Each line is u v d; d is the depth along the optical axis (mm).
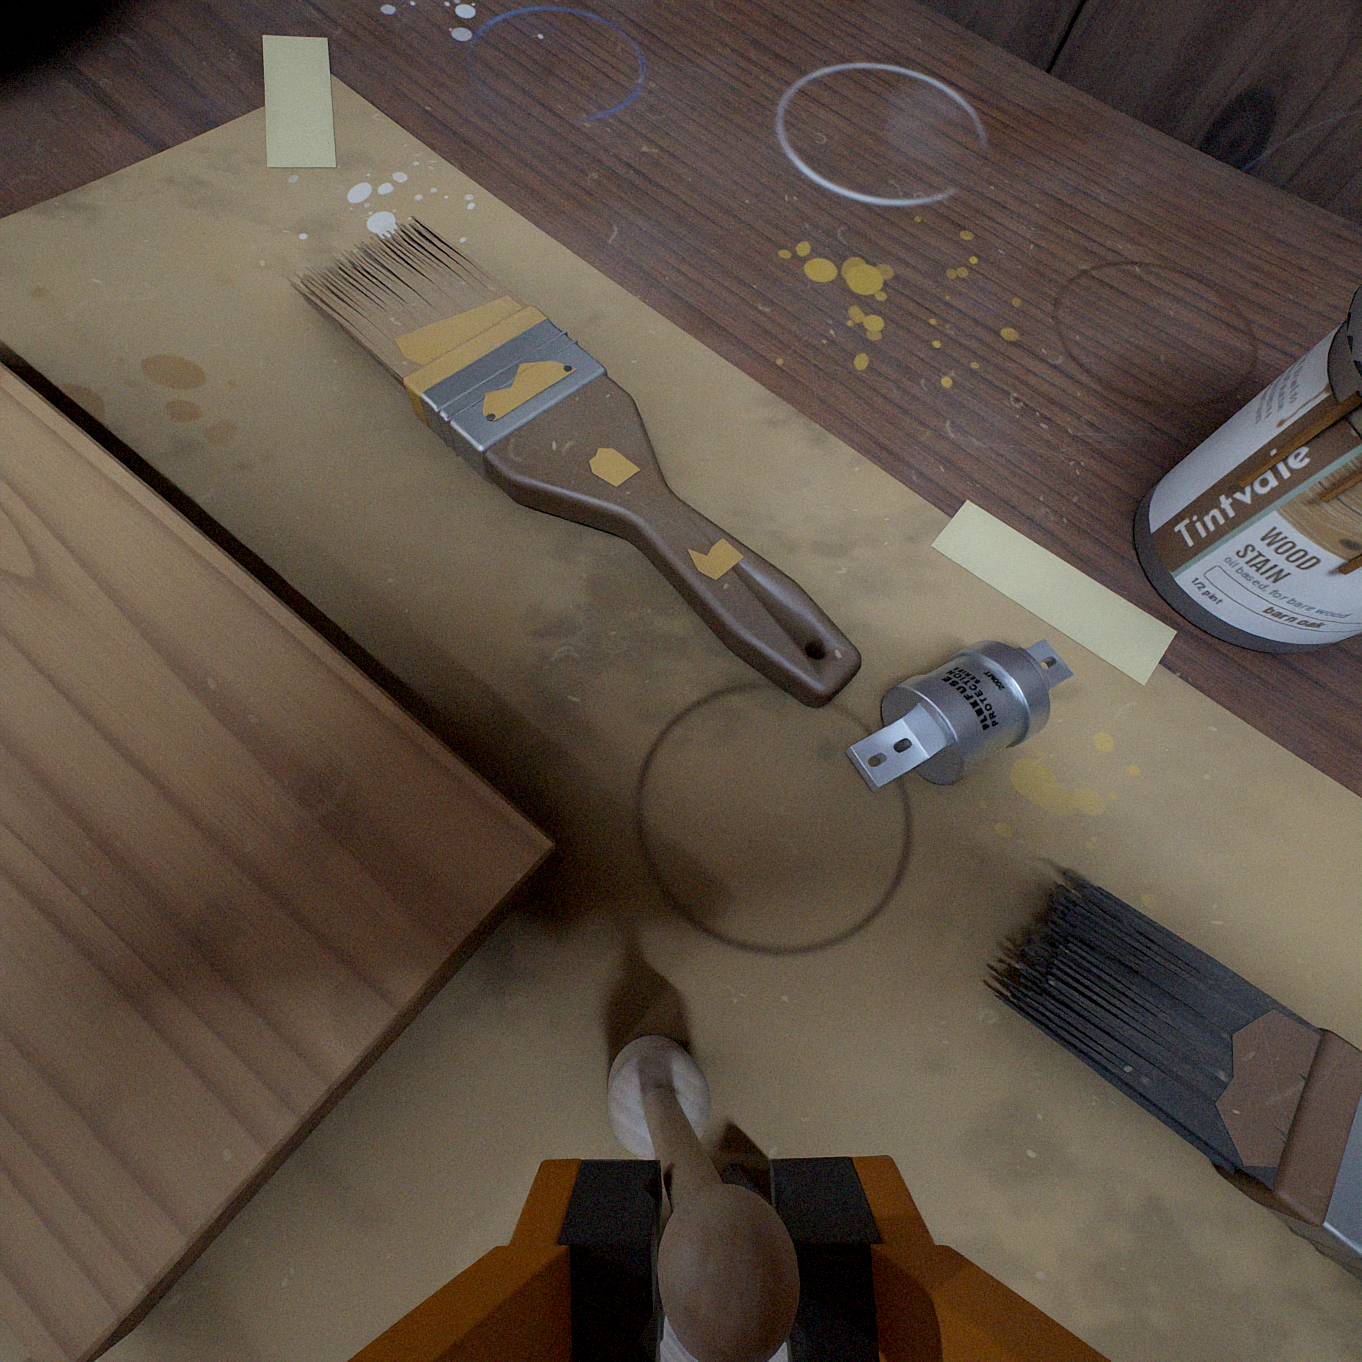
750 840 180
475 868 155
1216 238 279
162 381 221
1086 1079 164
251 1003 143
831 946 171
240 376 224
